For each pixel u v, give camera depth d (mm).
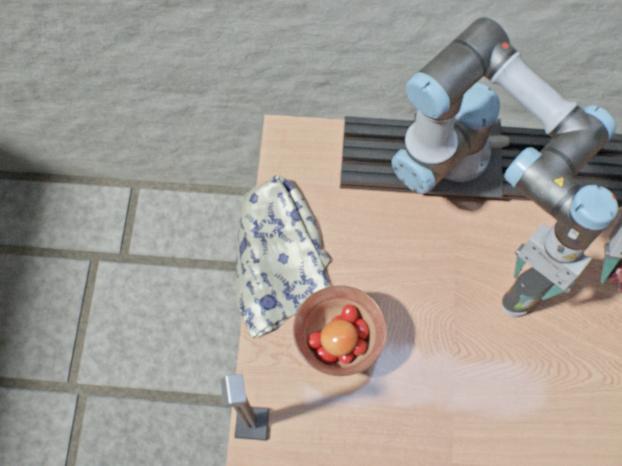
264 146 1674
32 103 2063
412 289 1556
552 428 1455
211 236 2394
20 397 2217
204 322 2295
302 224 1579
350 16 1615
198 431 2180
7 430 2183
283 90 1907
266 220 1592
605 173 1603
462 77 1189
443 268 1571
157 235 2396
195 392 2224
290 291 1547
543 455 1437
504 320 1531
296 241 1572
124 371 2243
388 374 1494
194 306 2313
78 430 2188
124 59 1832
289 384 1488
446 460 1435
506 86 1224
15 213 2425
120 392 2227
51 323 2296
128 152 2294
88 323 2296
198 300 2320
